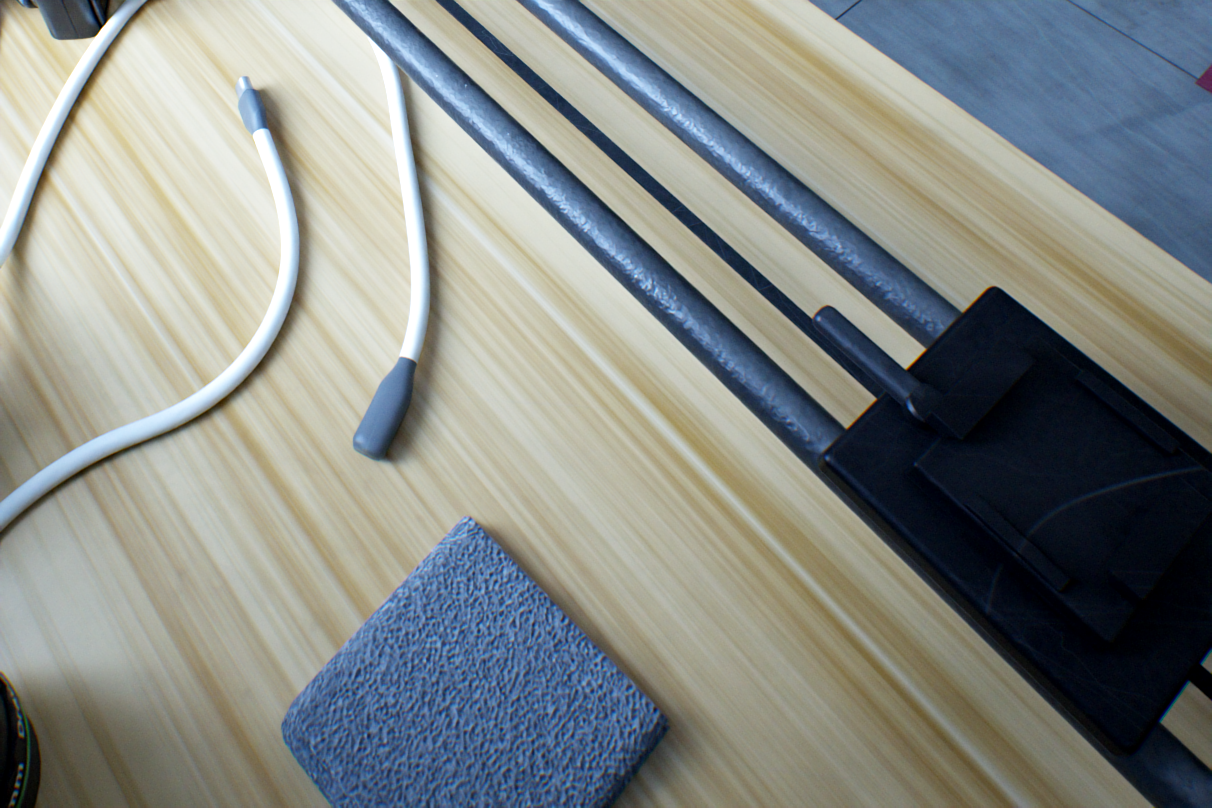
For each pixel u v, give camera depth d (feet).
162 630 1.217
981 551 1.027
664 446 1.321
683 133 1.426
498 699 1.129
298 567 1.253
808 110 1.627
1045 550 0.994
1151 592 0.969
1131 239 1.469
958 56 5.364
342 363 1.407
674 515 1.270
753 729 1.133
